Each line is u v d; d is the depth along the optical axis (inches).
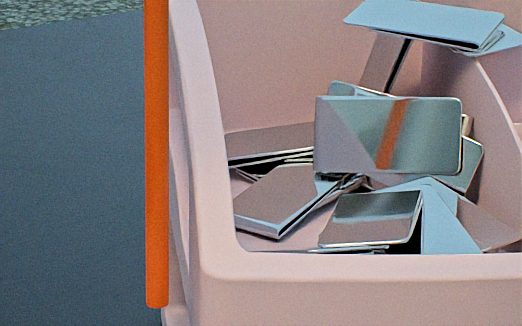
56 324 21.56
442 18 18.33
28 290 22.59
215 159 14.87
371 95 18.04
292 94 20.41
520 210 16.09
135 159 27.87
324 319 14.26
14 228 24.78
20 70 32.94
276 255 14.31
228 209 14.50
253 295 14.09
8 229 24.74
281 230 17.16
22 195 26.14
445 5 18.72
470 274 14.27
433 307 14.33
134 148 28.42
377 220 15.44
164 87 13.77
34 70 32.95
